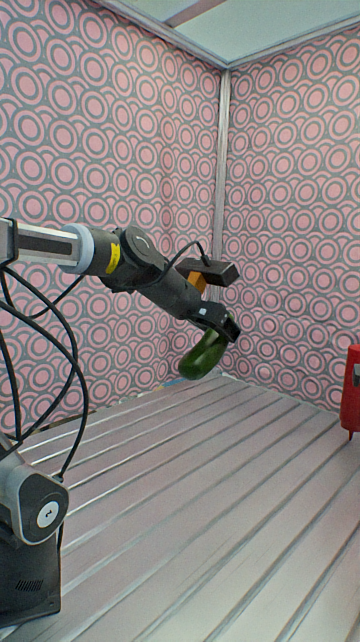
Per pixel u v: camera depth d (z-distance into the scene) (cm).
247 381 108.3
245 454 72.5
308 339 94.4
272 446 77.8
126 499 59.0
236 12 178.8
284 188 93.3
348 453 74.1
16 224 33.3
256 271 101.4
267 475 66.5
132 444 74.6
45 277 74.8
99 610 41.6
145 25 78.8
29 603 40.8
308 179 88.9
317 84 84.5
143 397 96.5
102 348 86.9
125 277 48.1
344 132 81.6
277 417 88.8
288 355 99.0
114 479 63.8
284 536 52.7
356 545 51.6
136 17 75.6
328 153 84.8
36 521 37.8
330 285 88.1
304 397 97.3
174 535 52.3
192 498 60.0
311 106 86.1
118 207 83.6
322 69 83.3
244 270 104.5
